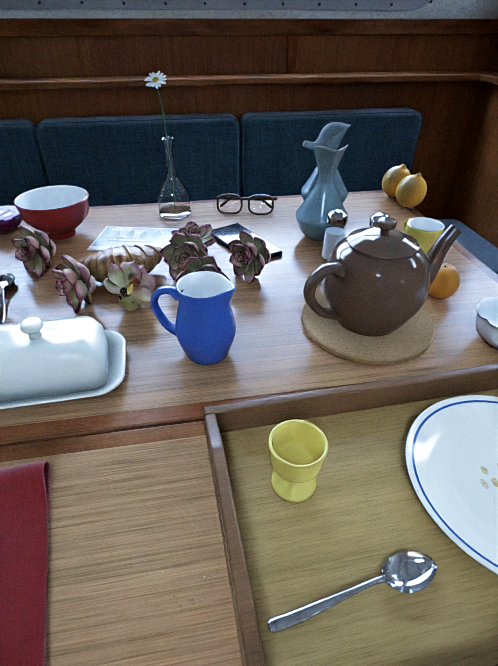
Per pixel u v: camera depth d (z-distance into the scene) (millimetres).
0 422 458
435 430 421
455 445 416
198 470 412
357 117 1368
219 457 359
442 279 623
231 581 311
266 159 1395
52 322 497
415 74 1346
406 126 1409
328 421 450
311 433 375
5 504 370
